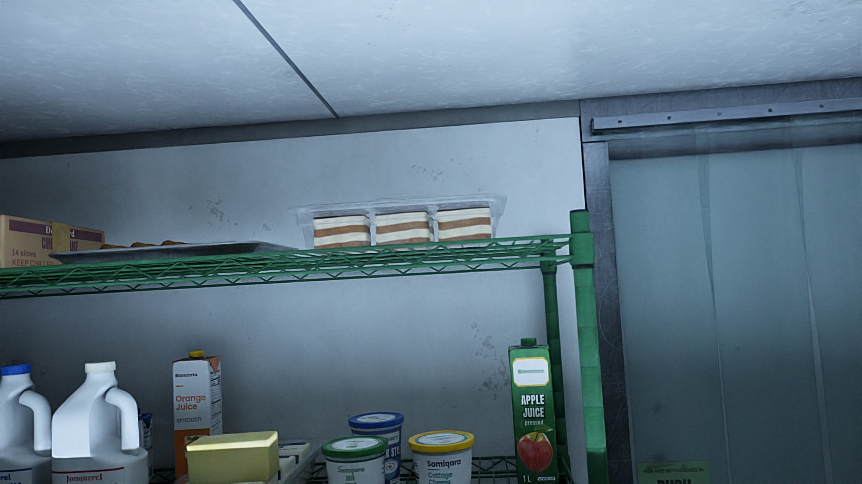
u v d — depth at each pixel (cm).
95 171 136.7
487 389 127.2
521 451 104.2
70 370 134.2
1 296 136.5
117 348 133.7
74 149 137.2
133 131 135.3
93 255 95.5
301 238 132.2
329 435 129.0
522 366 105.0
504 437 126.3
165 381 132.4
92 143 136.9
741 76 120.5
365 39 92.8
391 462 107.1
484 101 127.2
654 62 109.8
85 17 81.1
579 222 80.9
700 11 89.6
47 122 125.6
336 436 128.9
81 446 92.2
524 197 129.1
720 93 127.0
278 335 131.2
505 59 104.2
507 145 130.1
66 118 123.6
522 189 129.2
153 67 99.4
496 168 129.9
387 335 129.4
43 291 135.8
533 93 123.7
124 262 85.4
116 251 94.5
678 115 124.4
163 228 134.6
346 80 110.2
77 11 79.4
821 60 113.9
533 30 92.9
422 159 131.3
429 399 127.9
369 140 132.4
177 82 106.7
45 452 98.5
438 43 95.8
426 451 88.4
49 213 136.9
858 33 101.8
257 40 91.1
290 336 131.0
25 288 86.2
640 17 90.5
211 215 134.0
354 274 130.8
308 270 83.5
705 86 125.6
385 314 129.7
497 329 127.8
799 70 118.9
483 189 129.8
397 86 114.9
